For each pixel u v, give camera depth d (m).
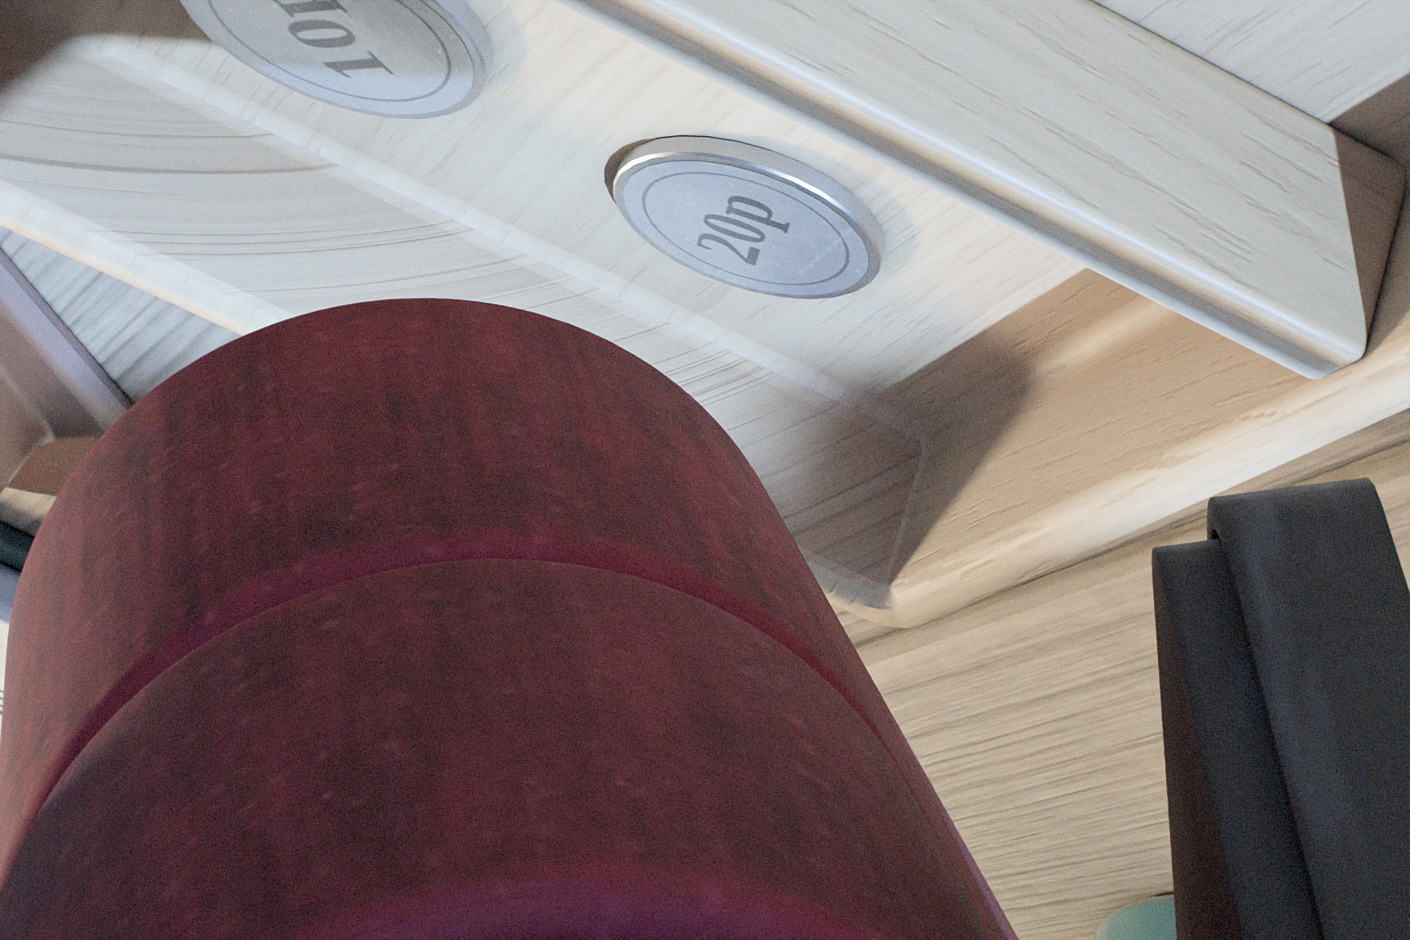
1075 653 0.332
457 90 0.244
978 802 0.385
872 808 0.103
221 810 0.098
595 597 0.108
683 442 0.129
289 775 0.098
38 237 0.256
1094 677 0.337
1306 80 0.211
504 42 0.239
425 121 0.254
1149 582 0.311
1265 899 0.092
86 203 0.255
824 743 0.106
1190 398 0.234
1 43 0.256
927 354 0.265
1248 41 0.209
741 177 0.243
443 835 0.092
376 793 0.095
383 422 0.121
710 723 0.101
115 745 0.107
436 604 0.106
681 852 0.092
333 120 0.259
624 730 0.099
